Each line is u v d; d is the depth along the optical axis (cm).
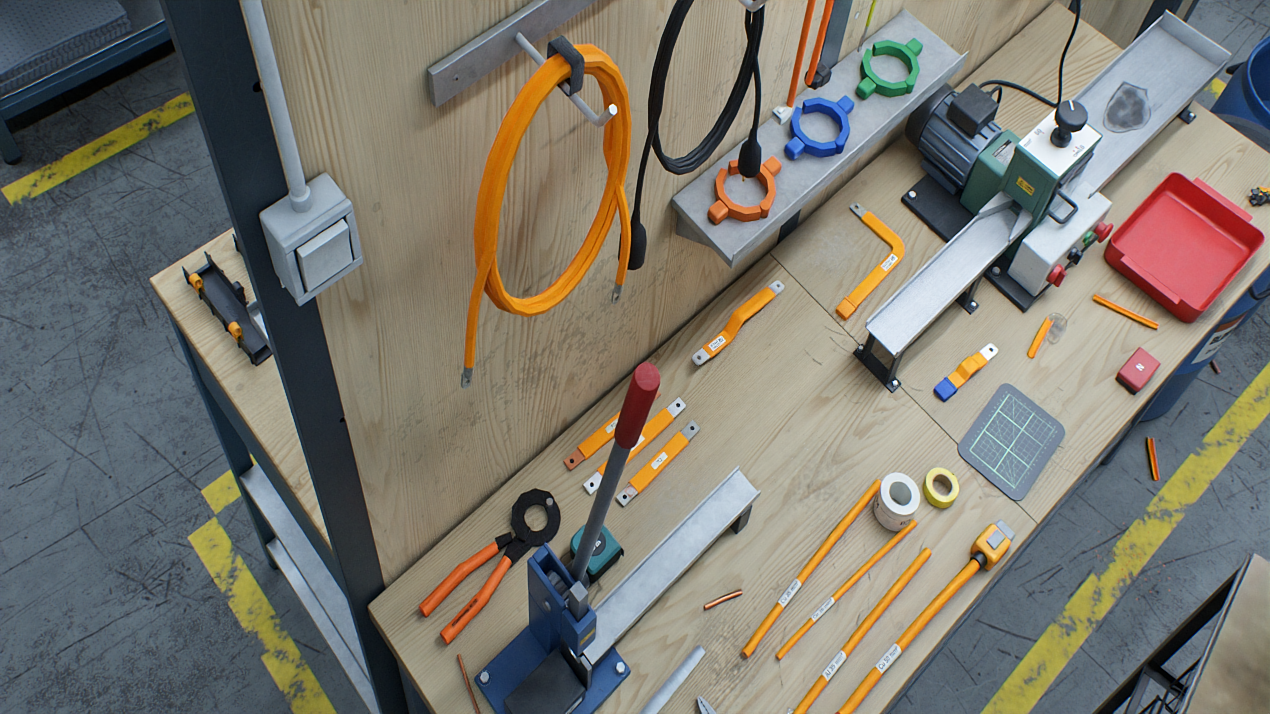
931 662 255.3
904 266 215.6
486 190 120.4
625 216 140.0
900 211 222.5
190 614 264.7
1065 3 265.4
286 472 182.6
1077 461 196.2
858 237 218.5
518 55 126.6
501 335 159.0
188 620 264.0
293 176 107.6
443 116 122.9
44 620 262.5
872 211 222.1
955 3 215.5
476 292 128.5
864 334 206.8
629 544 182.3
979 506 190.4
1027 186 205.1
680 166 149.0
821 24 157.7
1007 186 208.7
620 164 136.1
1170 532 293.2
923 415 198.8
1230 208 221.4
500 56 122.3
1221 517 296.4
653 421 193.2
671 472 189.5
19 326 300.8
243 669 259.0
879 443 195.2
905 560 184.4
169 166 331.2
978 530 188.1
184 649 260.6
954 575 183.7
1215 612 179.5
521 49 124.3
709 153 152.0
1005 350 207.1
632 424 115.6
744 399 197.9
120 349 299.3
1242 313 275.8
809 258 215.1
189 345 203.8
